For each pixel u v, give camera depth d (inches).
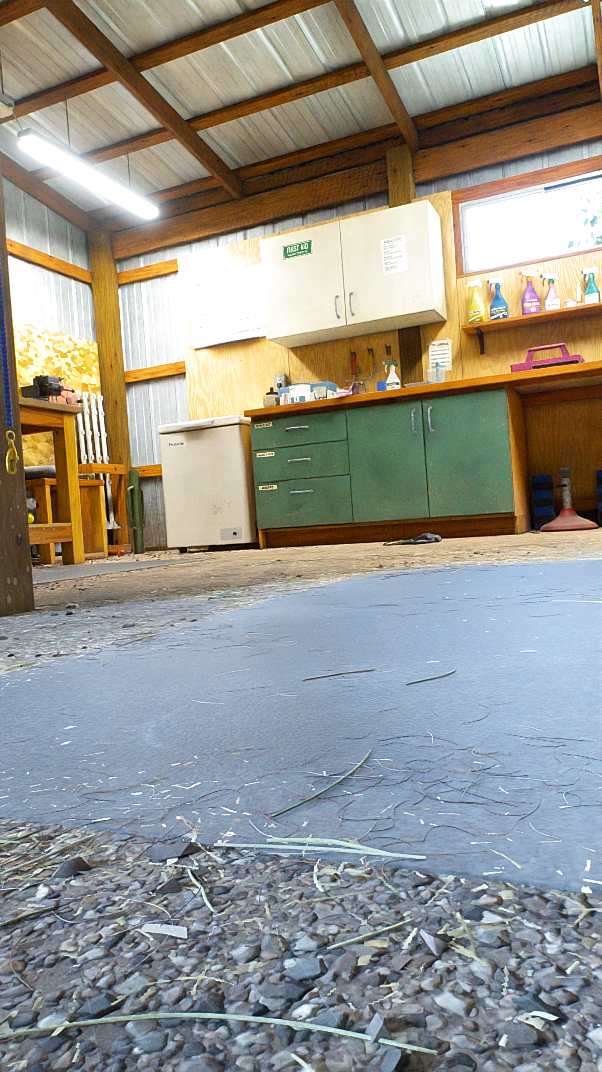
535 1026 9.25
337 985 10.34
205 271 214.66
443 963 10.65
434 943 10.96
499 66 173.44
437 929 11.50
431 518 168.00
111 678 32.83
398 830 14.98
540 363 168.50
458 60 172.47
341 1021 9.61
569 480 177.49
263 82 177.90
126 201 198.10
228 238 219.33
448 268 186.77
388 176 191.86
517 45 167.17
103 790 18.54
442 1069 8.67
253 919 12.19
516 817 15.20
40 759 21.52
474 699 24.82
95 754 21.63
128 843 15.44
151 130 194.69
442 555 106.90
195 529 193.50
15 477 65.24
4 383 62.90
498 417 160.36
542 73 175.77
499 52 170.03
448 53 169.30
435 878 13.04
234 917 12.30
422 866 13.39
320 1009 9.87
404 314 179.09
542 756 18.76
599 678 26.50
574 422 176.48
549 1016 9.38
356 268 183.30
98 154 201.81
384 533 174.65
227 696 27.79
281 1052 9.14
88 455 221.53
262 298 207.38
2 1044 9.65
